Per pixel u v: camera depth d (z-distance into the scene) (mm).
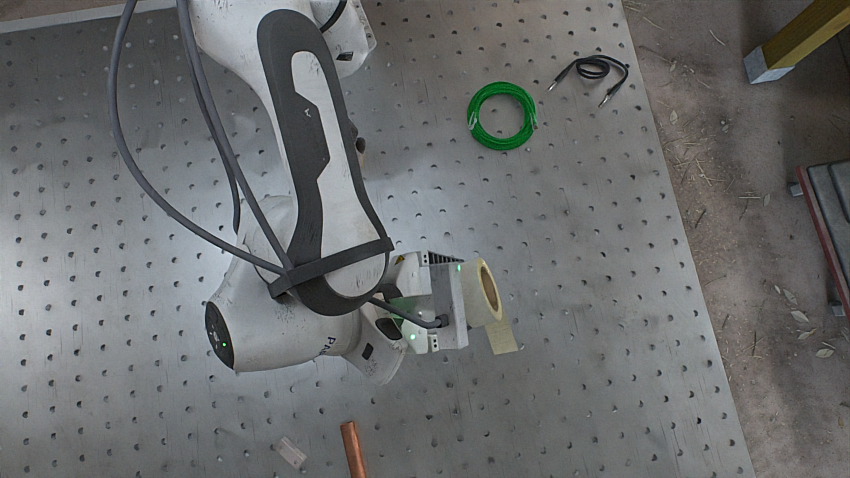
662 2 1936
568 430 989
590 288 1037
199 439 988
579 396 1000
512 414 994
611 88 1115
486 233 1058
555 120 1102
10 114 1107
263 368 501
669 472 975
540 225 1061
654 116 1855
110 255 1052
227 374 1009
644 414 994
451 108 1108
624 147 1091
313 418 994
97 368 1012
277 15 404
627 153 1091
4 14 1931
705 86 1875
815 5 1560
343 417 994
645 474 975
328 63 426
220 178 1081
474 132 1088
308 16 432
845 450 1652
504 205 1069
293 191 424
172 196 1074
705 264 1759
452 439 986
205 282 1041
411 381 1006
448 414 994
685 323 1025
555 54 1130
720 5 1933
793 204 1796
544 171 1082
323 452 983
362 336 555
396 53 1131
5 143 1095
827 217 1691
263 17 404
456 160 1087
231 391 1003
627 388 1003
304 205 416
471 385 1004
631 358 1013
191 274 1044
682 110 1859
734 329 1720
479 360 1013
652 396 1000
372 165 1085
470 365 1011
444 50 1132
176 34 1140
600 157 1087
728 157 1827
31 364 1014
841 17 1508
